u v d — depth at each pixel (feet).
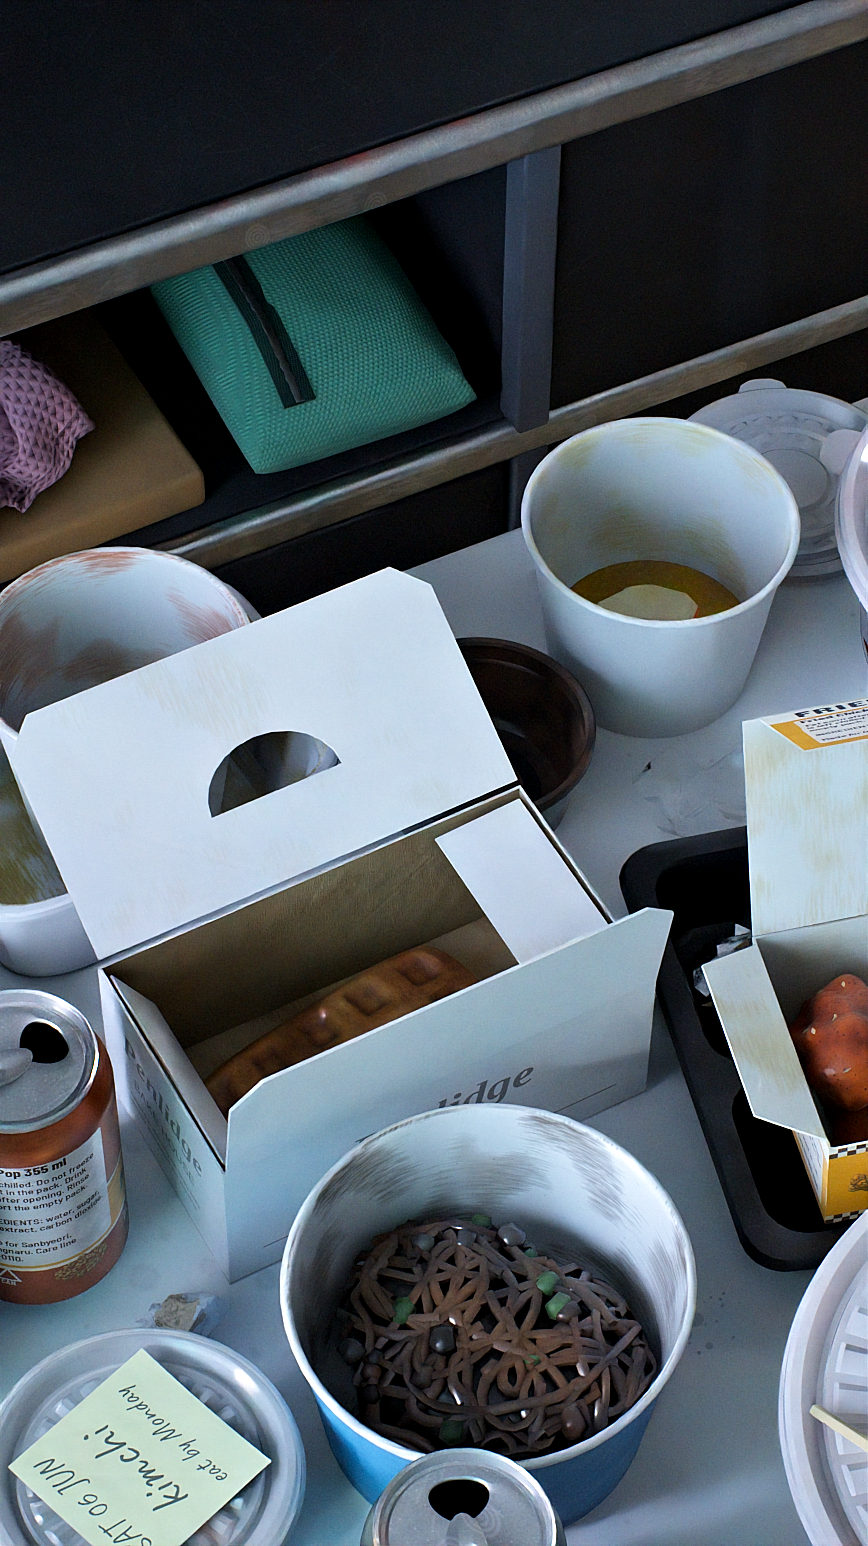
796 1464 4.057
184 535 5.672
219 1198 4.401
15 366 5.525
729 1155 4.497
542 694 4.988
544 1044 4.493
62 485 5.631
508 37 5.404
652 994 4.536
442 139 5.273
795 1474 4.053
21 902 4.873
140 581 4.824
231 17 5.426
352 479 5.739
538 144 5.352
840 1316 4.189
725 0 5.457
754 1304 4.524
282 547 5.769
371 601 4.668
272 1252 4.528
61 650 4.879
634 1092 4.692
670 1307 4.309
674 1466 4.392
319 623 4.646
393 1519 3.921
